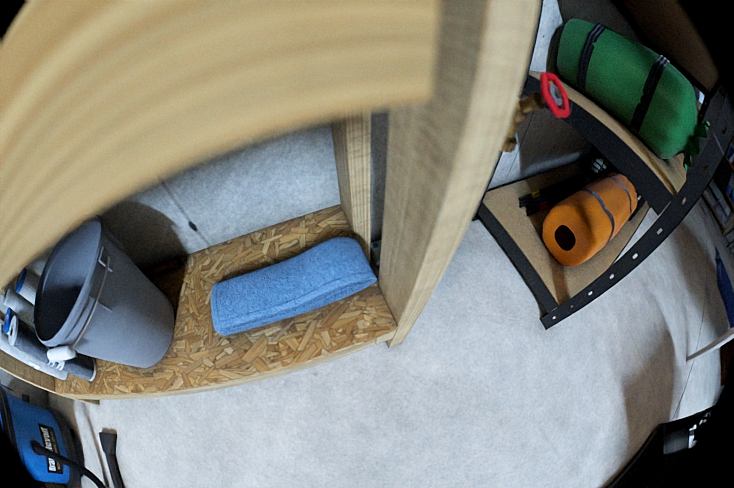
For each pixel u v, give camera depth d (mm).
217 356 360
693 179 95
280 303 382
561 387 414
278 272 410
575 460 264
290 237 509
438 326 571
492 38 72
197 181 379
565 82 384
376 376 509
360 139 341
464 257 684
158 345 332
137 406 415
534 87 367
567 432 329
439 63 107
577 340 480
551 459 296
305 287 389
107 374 303
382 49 53
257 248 496
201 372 340
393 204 248
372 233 698
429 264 224
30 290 190
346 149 354
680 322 342
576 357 451
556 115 169
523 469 305
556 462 285
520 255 586
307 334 387
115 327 234
